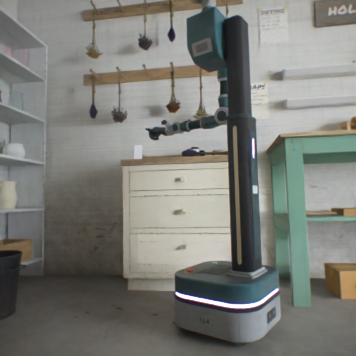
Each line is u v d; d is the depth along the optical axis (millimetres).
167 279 1905
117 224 2358
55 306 1658
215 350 1140
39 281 2189
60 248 2409
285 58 2277
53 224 2435
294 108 2220
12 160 2159
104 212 2382
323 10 2247
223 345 1177
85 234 2389
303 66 2253
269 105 2265
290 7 2305
